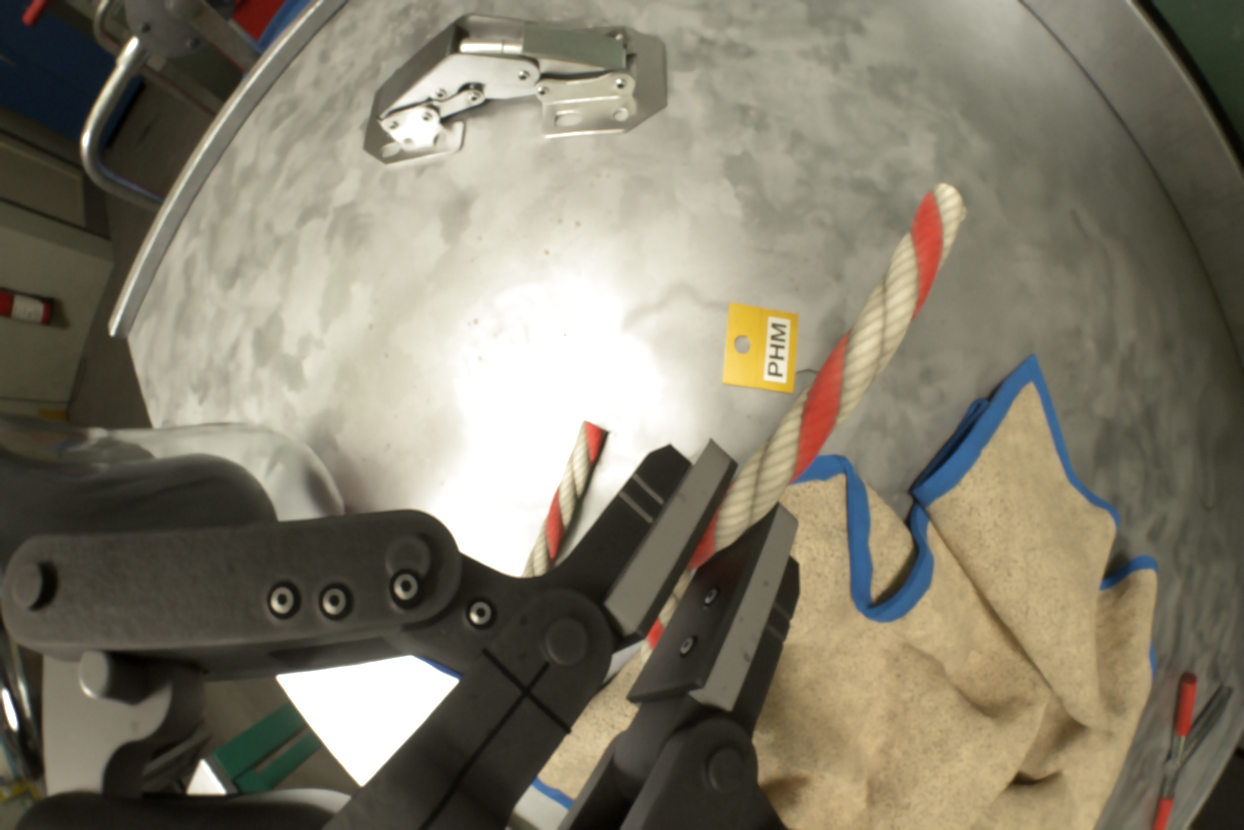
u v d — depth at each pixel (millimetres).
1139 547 107
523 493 133
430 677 133
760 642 59
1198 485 101
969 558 105
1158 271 109
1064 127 117
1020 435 110
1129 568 96
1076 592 84
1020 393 115
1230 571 92
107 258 1299
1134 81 91
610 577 56
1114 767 79
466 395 136
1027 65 120
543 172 137
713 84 133
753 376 126
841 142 128
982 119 122
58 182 1041
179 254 157
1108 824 94
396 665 135
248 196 152
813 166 129
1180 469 104
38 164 892
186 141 1309
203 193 157
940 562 110
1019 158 120
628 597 51
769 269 129
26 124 789
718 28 134
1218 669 87
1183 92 68
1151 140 101
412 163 142
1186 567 100
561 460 132
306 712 138
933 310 123
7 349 863
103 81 1106
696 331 130
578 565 56
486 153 139
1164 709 95
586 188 135
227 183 154
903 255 54
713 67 133
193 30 224
